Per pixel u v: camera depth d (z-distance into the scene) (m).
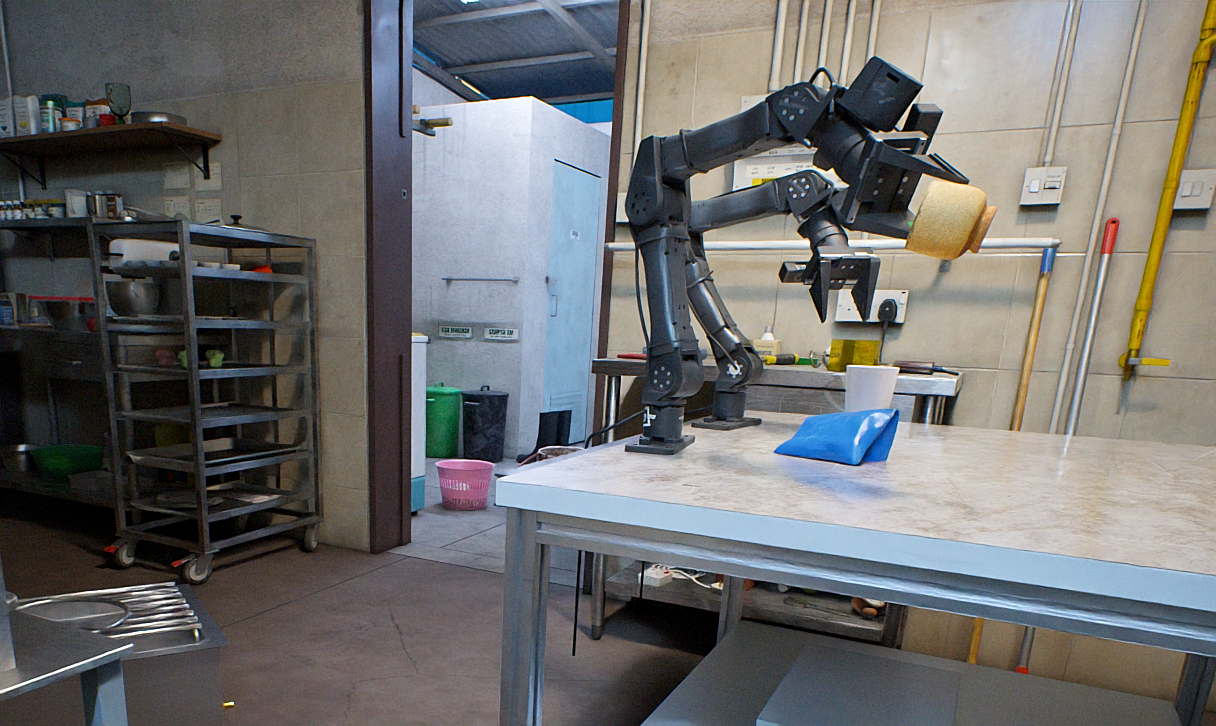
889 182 1.028
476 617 2.780
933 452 1.419
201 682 1.860
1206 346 2.085
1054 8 2.074
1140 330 2.090
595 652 2.520
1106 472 1.268
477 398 5.578
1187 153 2.021
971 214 0.930
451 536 3.793
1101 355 2.188
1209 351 2.085
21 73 3.814
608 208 2.693
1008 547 0.802
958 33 2.174
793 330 2.525
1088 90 2.079
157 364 3.153
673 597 2.455
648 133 2.591
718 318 1.646
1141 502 1.044
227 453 3.395
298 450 3.547
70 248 3.917
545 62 6.160
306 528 3.463
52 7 3.634
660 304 1.309
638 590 2.502
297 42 3.105
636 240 1.309
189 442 3.694
